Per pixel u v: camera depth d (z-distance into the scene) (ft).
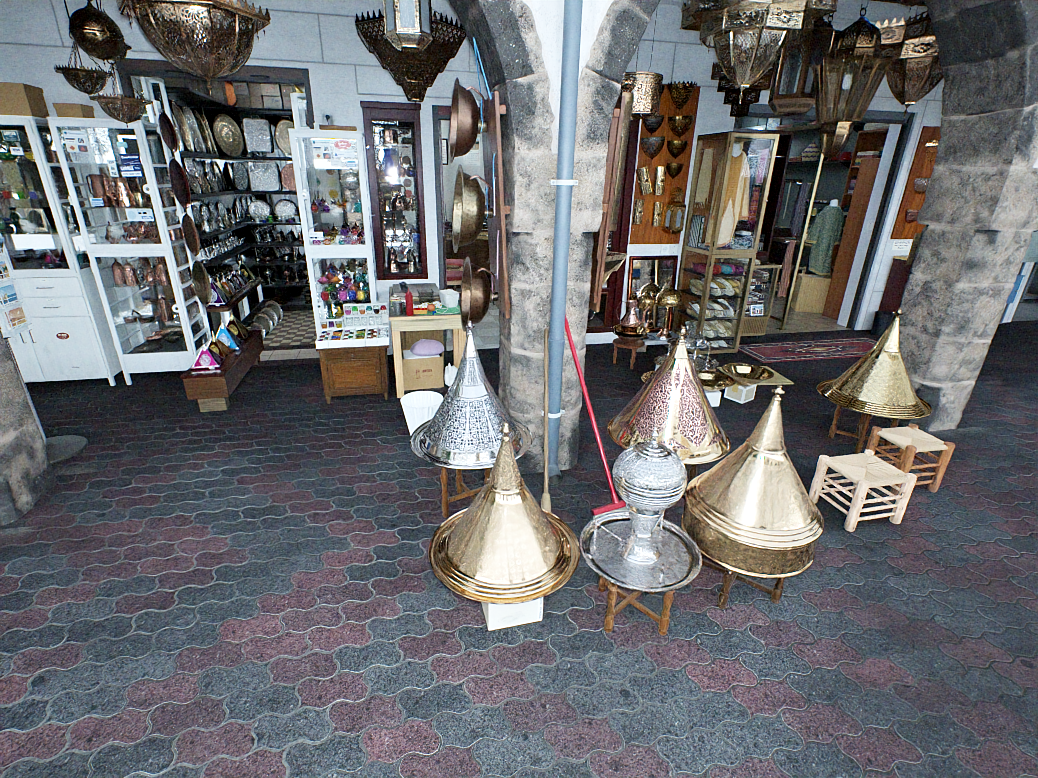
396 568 7.601
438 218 15.407
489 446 7.841
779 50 10.538
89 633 6.437
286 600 6.990
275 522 8.541
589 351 17.246
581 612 6.887
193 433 11.374
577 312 9.004
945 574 7.687
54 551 7.801
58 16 11.828
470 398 7.844
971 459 10.923
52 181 11.849
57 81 12.256
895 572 7.706
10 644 6.268
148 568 7.501
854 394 10.640
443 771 5.022
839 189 25.853
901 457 10.287
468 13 7.655
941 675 6.111
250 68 13.119
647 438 8.253
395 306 12.527
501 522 6.006
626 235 16.743
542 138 7.802
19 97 11.300
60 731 5.313
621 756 5.184
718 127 16.100
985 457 11.028
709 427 8.261
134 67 12.644
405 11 8.367
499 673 6.025
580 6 6.979
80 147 11.649
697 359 14.891
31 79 12.141
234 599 6.999
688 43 14.981
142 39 12.303
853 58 10.084
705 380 13.578
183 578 7.331
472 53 13.895
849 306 20.558
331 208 13.244
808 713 5.636
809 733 5.432
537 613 6.677
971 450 11.290
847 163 24.840
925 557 8.026
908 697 5.834
